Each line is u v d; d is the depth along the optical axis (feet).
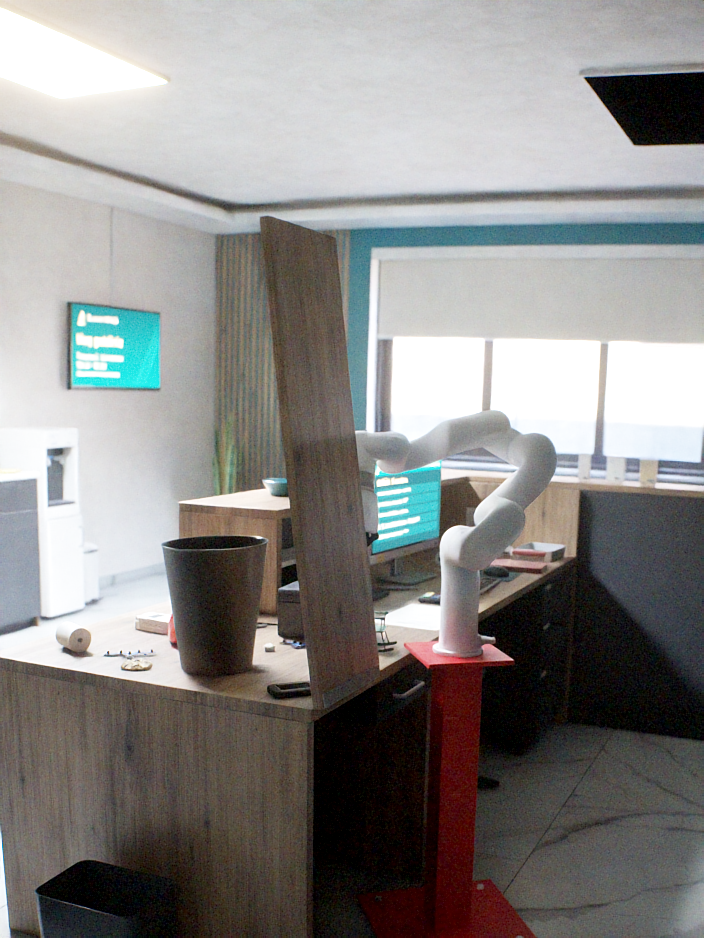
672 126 15.476
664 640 13.885
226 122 16.496
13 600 18.234
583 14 11.185
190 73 13.812
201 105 15.466
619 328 22.664
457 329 24.017
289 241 6.696
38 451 18.966
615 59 12.702
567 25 11.569
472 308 23.808
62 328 20.828
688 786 12.209
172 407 24.783
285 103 15.319
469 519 14.495
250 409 26.134
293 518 6.709
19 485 18.106
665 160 18.093
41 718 7.785
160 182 21.538
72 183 19.243
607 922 8.901
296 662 8.069
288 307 6.654
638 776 12.508
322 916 8.853
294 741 6.971
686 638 13.772
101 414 22.311
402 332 24.520
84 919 6.955
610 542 13.951
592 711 14.408
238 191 22.479
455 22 11.637
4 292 19.167
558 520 14.063
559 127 16.223
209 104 15.408
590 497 13.956
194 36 12.269
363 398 24.961
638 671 14.082
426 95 14.718
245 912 7.357
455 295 23.906
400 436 7.897
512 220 22.479
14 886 8.201
